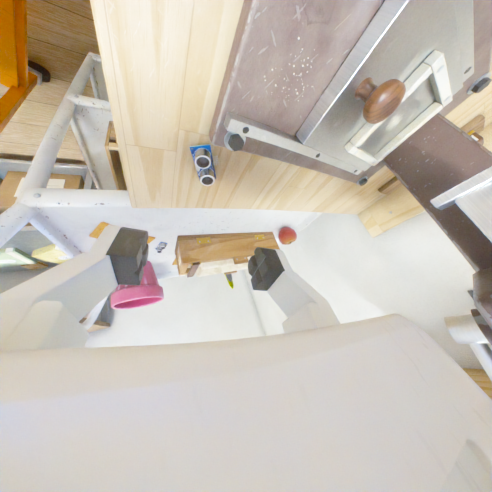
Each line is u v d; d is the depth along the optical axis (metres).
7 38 0.312
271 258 0.078
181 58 0.090
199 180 0.187
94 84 0.475
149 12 0.070
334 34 0.088
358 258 0.529
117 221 0.301
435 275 0.361
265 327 1.067
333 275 0.617
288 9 0.074
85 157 0.413
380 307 0.476
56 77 0.509
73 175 0.719
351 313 0.561
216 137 0.130
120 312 0.798
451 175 0.150
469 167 0.138
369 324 0.057
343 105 0.117
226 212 0.402
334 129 0.136
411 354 0.052
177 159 0.154
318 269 0.676
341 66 0.103
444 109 0.169
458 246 0.151
